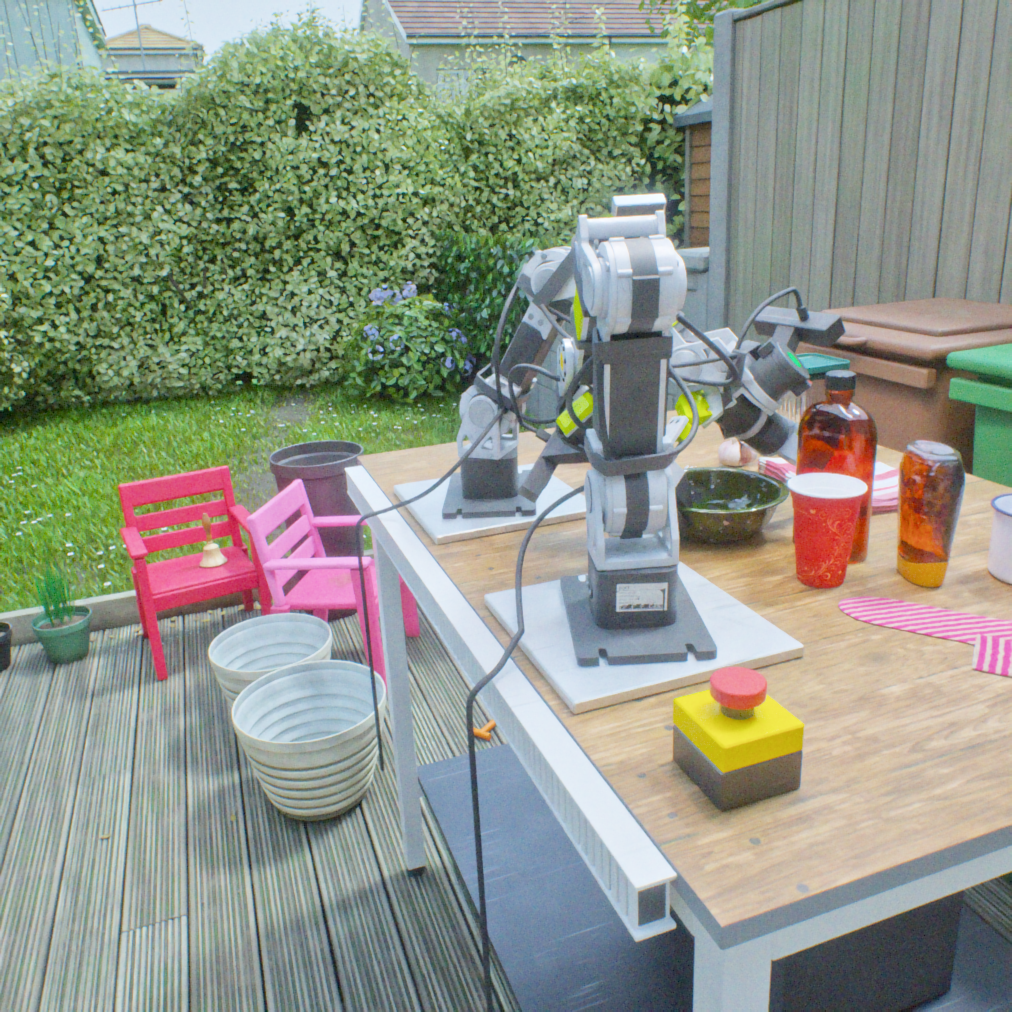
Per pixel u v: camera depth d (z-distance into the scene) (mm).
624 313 733
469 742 805
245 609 2991
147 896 1767
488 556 1083
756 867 567
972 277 2212
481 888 856
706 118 6414
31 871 1856
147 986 1559
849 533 925
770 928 539
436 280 6759
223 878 1803
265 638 2412
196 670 2629
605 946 1304
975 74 2120
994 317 1757
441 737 2234
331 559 2365
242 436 5320
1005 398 1441
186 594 2573
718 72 3046
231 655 2342
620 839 603
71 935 1684
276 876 1802
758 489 1147
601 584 829
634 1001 1213
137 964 1607
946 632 837
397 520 1231
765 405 1045
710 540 1067
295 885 1774
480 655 856
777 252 2923
